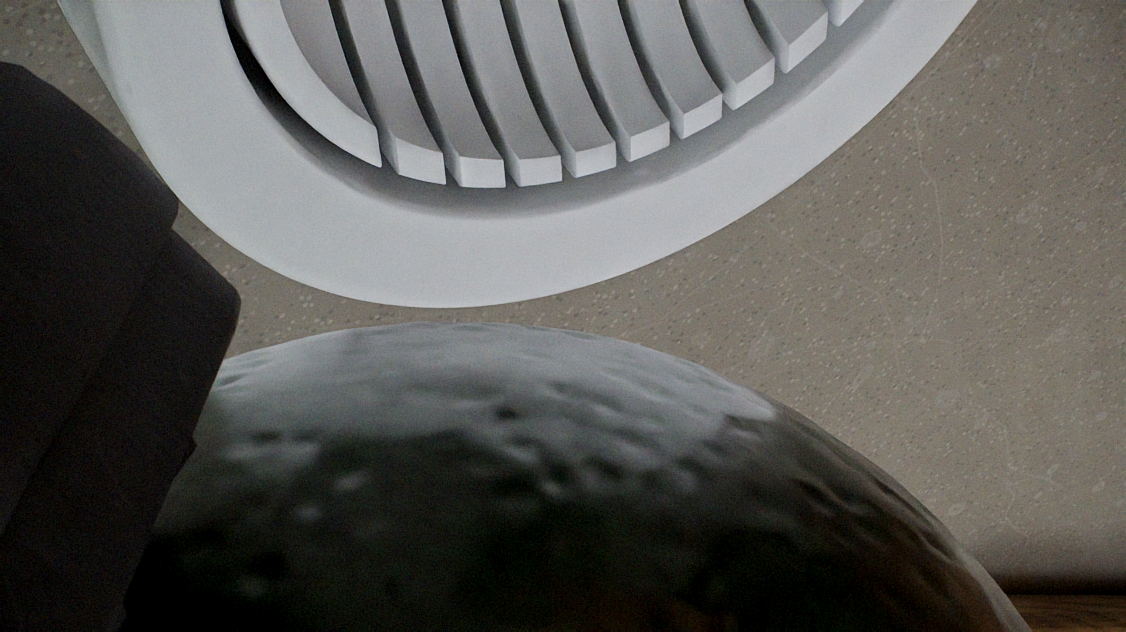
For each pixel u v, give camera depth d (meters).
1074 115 0.276
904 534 0.076
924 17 0.206
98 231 0.055
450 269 0.196
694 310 0.263
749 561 0.068
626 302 0.255
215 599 0.064
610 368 0.078
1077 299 0.308
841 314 0.280
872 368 0.293
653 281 0.255
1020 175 0.279
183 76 0.165
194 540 0.067
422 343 0.080
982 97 0.263
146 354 0.054
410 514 0.066
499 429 0.071
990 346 0.305
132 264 0.055
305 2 0.176
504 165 0.198
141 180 0.059
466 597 0.063
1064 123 0.276
